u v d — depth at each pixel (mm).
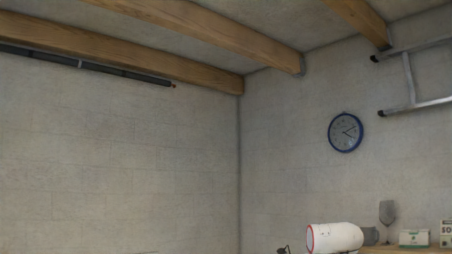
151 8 1202
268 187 2014
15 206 1234
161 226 1755
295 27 1597
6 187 1221
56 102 1460
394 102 1427
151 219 1720
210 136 2123
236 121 2315
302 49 1870
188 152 1979
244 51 1576
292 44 1804
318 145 1760
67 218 1399
